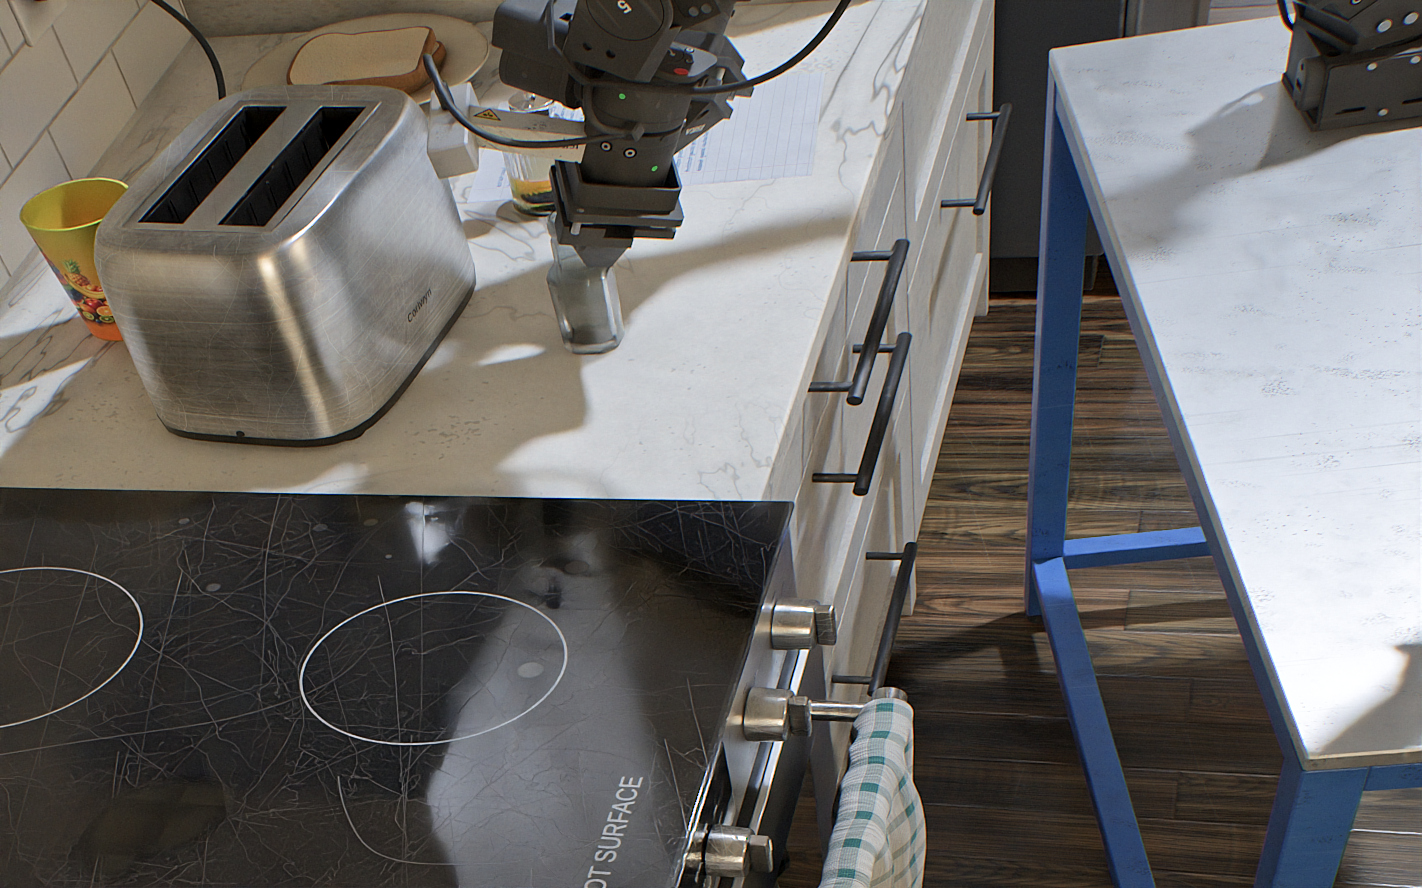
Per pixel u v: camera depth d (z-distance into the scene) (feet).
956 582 7.984
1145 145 5.232
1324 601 4.016
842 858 4.107
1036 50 8.031
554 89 4.130
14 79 5.339
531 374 4.702
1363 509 4.173
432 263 4.685
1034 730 7.370
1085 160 5.281
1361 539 4.115
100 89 5.751
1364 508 4.174
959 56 7.213
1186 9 7.744
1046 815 7.086
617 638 3.993
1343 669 3.884
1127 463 8.279
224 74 6.037
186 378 4.535
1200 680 7.389
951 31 6.960
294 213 4.258
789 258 4.828
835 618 4.179
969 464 8.460
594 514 4.273
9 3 5.266
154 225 4.326
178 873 3.771
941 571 8.044
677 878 3.547
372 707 3.988
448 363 4.796
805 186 5.029
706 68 4.024
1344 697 3.836
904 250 5.344
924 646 7.772
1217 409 4.473
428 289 4.695
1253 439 4.383
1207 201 5.013
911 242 6.516
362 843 3.736
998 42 8.035
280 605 4.259
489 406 4.646
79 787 3.985
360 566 4.299
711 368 4.586
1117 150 5.241
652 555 4.147
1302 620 3.992
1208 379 4.548
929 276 7.270
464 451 4.546
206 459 4.711
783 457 4.424
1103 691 7.440
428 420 4.653
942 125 6.924
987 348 8.977
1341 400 4.416
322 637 4.162
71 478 4.759
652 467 4.380
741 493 4.263
